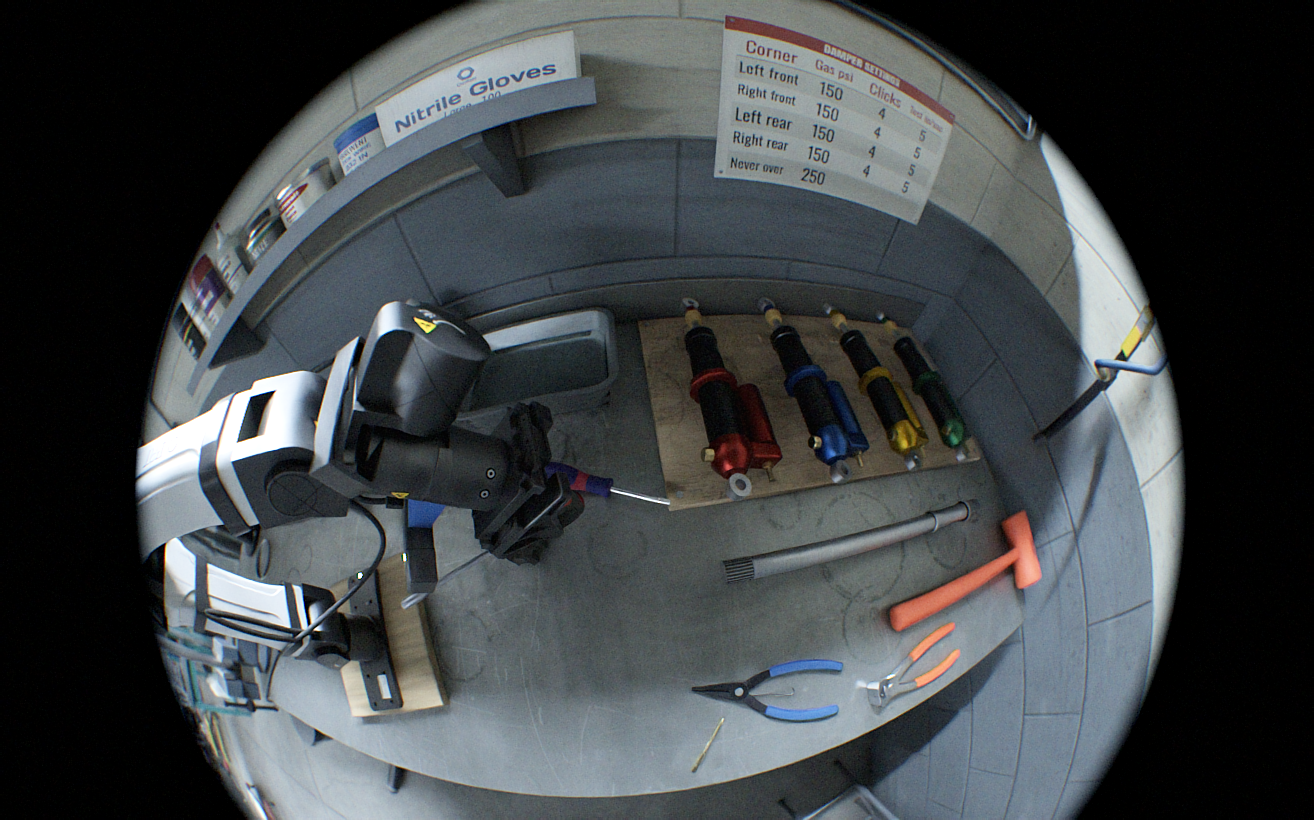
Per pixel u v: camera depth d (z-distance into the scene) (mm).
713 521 396
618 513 400
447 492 188
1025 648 348
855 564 372
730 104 196
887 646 328
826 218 362
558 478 224
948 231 317
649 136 245
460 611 349
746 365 478
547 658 333
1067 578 259
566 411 450
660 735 301
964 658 306
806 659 326
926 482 416
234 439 55
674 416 440
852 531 389
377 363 108
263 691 222
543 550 382
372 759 823
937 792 473
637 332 523
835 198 323
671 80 164
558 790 268
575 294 459
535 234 356
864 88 116
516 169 242
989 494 408
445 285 383
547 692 318
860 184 286
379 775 790
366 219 212
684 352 488
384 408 126
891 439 384
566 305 475
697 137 249
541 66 84
